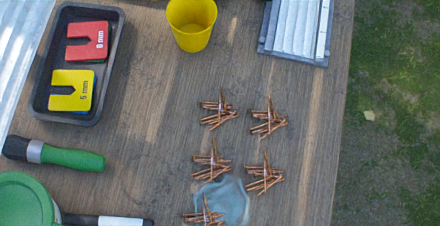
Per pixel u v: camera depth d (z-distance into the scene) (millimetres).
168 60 797
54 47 780
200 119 761
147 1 833
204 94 779
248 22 826
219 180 733
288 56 798
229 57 802
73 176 727
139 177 731
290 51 799
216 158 733
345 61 808
